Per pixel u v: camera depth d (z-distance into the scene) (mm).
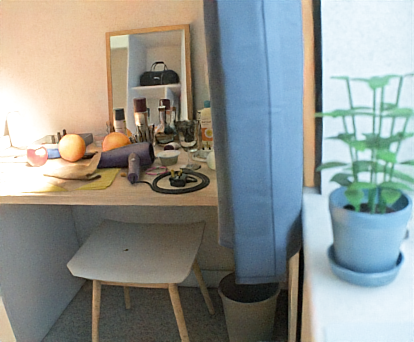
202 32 1585
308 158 978
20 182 1295
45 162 1461
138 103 1462
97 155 1334
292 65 516
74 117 1800
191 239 1461
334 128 605
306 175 1069
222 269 1936
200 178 1212
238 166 510
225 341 1595
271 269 554
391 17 536
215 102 588
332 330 347
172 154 1369
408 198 403
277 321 1687
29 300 1567
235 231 542
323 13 552
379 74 567
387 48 552
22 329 1502
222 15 451
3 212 1429
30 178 1312
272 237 537
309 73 867
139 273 1291
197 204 1089
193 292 1935
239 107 482
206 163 1345
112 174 1289
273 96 473
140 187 1174
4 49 1744
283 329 1635
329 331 346
